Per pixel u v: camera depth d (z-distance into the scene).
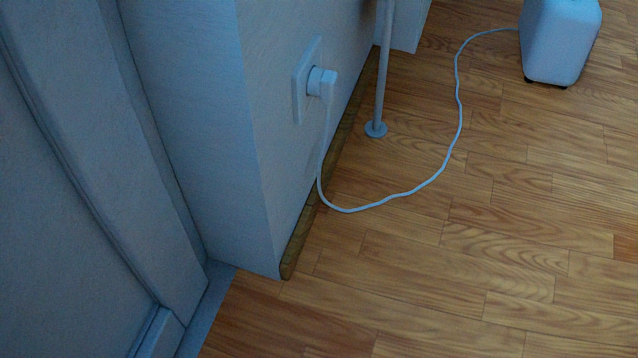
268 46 0.470
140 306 0.580
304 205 0.788
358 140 0.943
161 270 0.565
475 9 1.243
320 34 0.639
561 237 0.804
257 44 0.442
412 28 0.827
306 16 0.562
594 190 0.870
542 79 1.027
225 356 0.662
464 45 1.136
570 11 0.896
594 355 0.654
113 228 0.458
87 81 0.367
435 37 1.158
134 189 0.473
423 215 0.835
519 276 0.756
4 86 0.307
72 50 0.340
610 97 1.041
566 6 0.897
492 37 1.167
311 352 0.673
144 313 0.594
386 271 0.764
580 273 0.755
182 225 0.601
